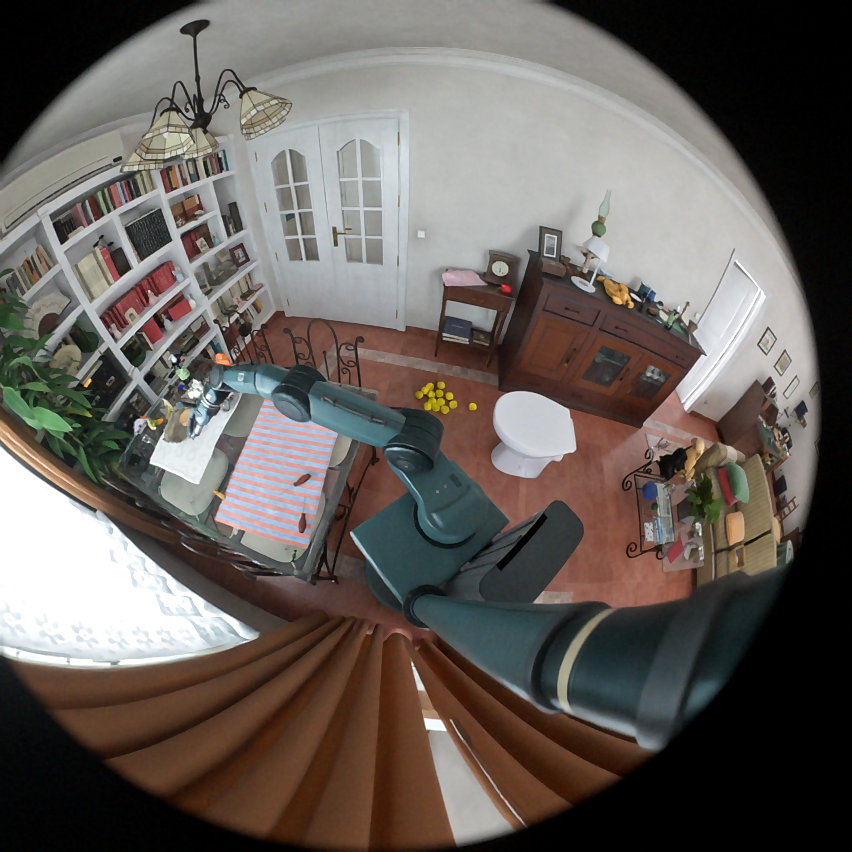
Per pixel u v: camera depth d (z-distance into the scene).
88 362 1.053
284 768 0.081
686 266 1.007
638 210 0.978
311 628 0.888
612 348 1.524
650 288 1.259
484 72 0.669
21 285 0.459
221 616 0.721
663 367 1.381
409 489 0.518
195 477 1.049
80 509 0.755
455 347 2.600
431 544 0.492
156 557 1.090
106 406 1.254
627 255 1.306
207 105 0.989
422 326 2.657
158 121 0.300
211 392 0.585
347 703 0.367
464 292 1.904
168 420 1.152
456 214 1.678
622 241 1.248
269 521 0.944
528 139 1.002
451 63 0.667
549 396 2.114
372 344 2.649
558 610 0.076
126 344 1.451
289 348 2.670
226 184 1.723
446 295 1.970
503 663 0.077
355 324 2.860
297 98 1.062
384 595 1.180
